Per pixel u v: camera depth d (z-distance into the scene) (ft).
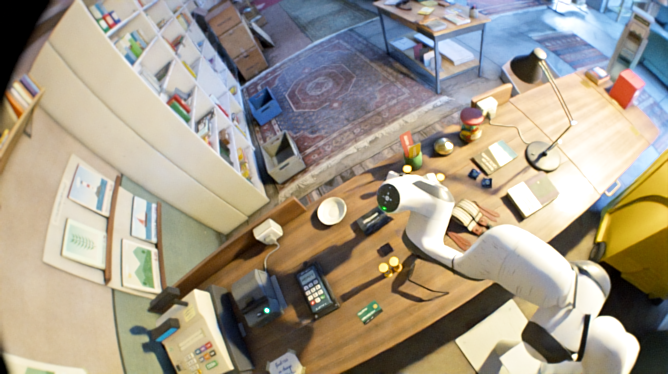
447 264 1.840
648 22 2.595
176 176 4.561
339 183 7.240
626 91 3.273
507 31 9.431
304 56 10.321
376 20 10.892
